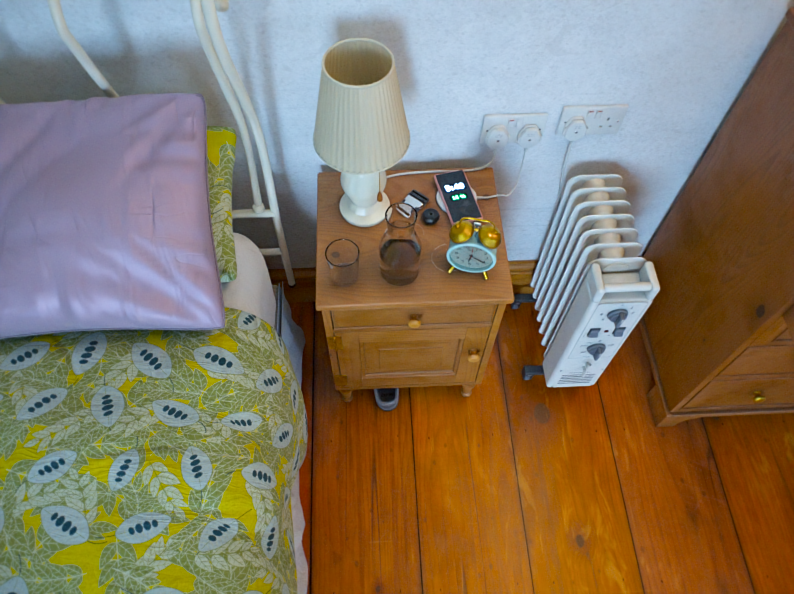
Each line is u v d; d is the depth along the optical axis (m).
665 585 1.660
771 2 1.233
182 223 1.111
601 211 1.518
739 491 1.785
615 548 1.704
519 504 1.758
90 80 1.307
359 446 1.832
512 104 1.422
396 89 1.164
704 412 1.796
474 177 1.533
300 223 1.750
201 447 1.088
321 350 1.983
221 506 1.058
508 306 2.072
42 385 1.115
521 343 2.005
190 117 1.132
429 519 1.734
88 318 1.087
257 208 1.453
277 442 1.214
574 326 1.550
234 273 1.265
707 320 1.572
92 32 1.213
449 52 1.294
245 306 1.334
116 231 1.068
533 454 1.828
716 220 1.514
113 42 1.234
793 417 1.896
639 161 1.605
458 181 1.502
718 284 1.516
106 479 1.033
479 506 1.753
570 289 1.612
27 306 1.062
